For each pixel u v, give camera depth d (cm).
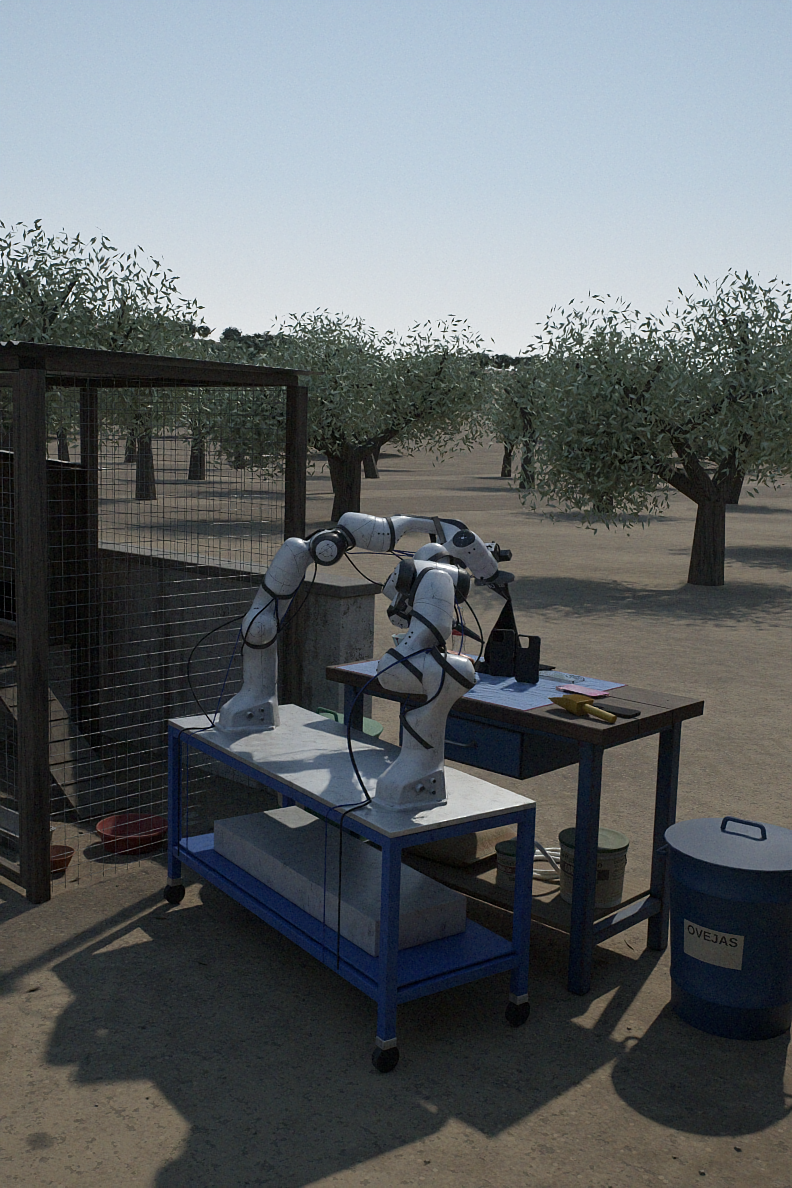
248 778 489.5
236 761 348.5
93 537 558.1
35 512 373.6
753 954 309.3
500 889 364.7
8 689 514.6
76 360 378.0
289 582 373.5
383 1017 291.0
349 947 314.0
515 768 347.1
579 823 332.1
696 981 317.8
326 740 366.1
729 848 313.4
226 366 427.4
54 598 558.0
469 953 312.4
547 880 373.1
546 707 344.3
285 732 374.4
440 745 307.7
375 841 289.9
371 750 356.1
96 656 566.7
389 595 374.0
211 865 370.0
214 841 382.1
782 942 310.1
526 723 337.8
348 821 299.6
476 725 356.2
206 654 538.3
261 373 433.5
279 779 327.5
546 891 364.1
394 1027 292.5
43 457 373.5
